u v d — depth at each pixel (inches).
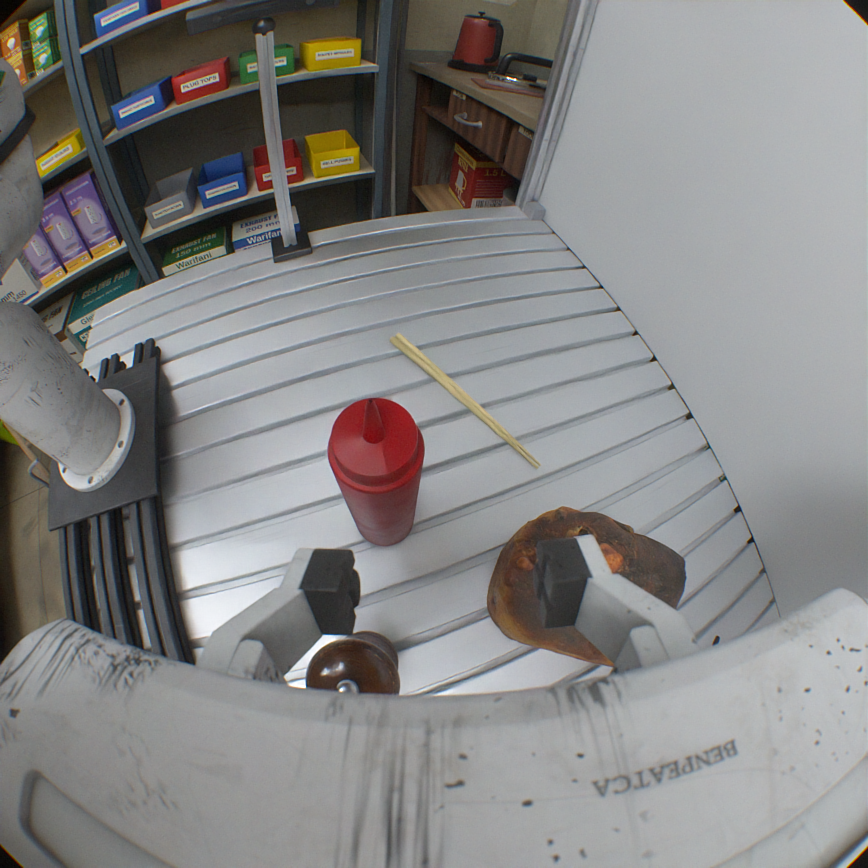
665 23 7.51
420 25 29.47
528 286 20.67
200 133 32.66
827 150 5.21
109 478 11.72
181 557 12.34
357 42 24.25
